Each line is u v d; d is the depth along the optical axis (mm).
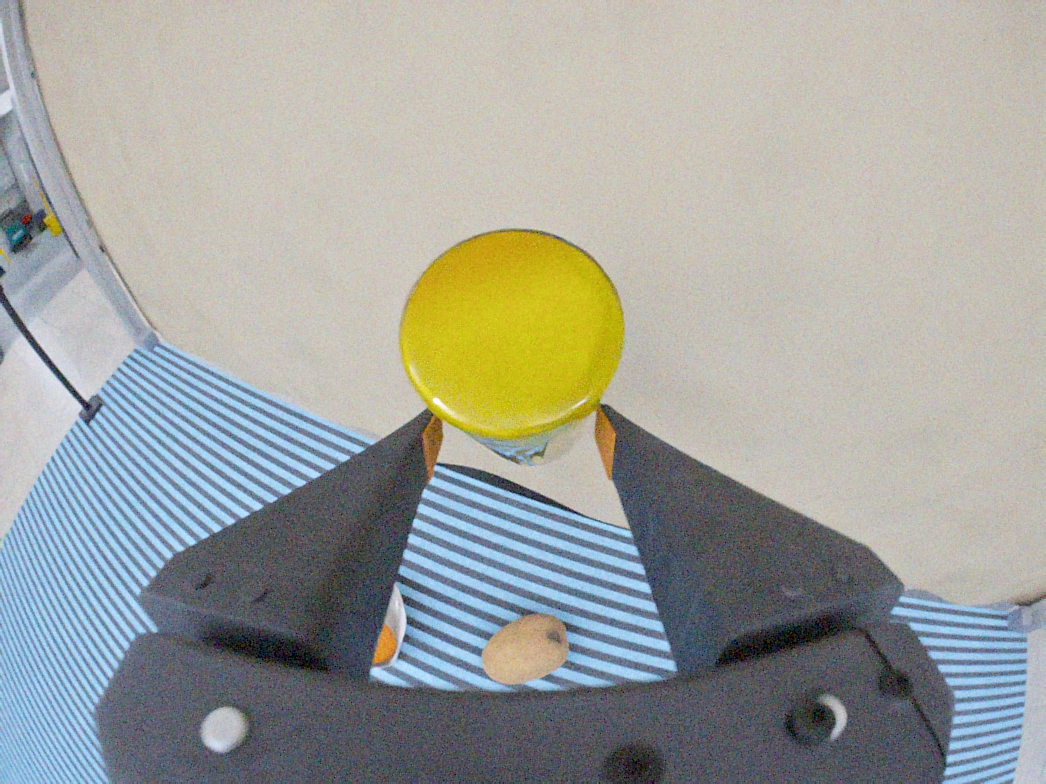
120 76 202
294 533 69
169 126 244
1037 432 172
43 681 223
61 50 169
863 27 92
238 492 487
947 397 201
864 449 270
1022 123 75
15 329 2154
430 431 131
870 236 161
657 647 392
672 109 156
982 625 334
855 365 224
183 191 316
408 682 363
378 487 89
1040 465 182
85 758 181
